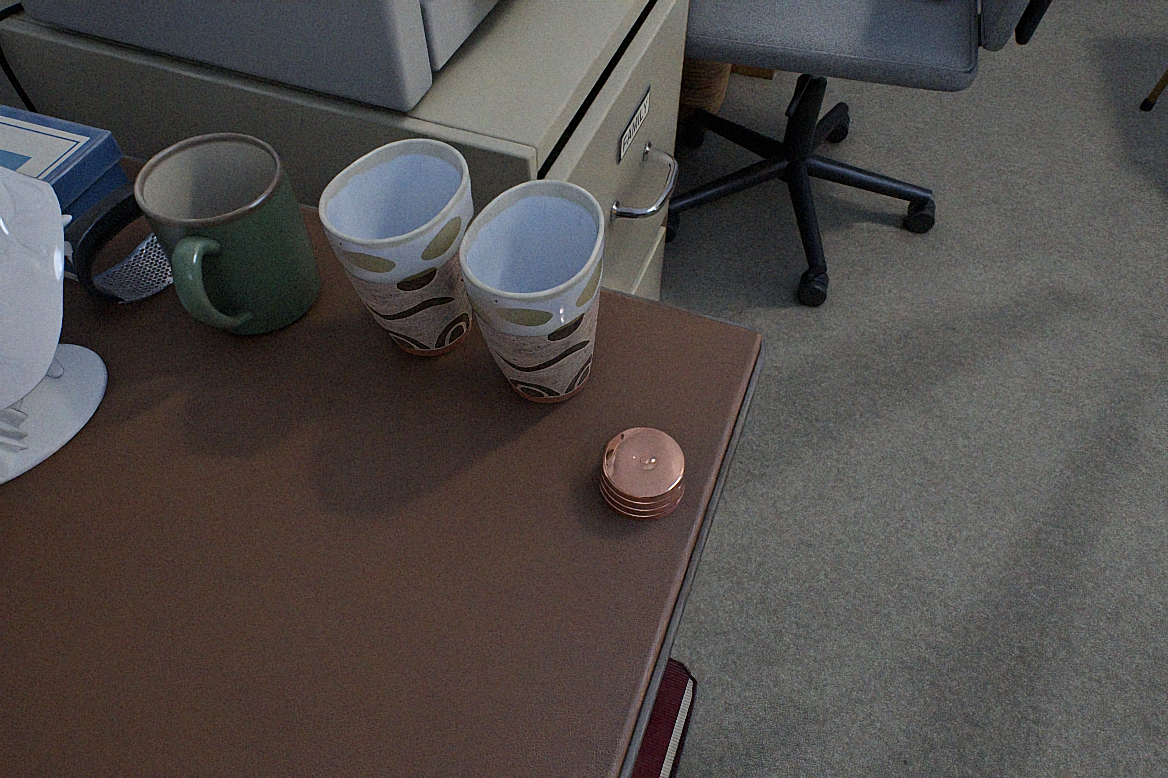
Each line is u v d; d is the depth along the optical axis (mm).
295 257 499
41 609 416
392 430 479
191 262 442
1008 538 1219
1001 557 1201
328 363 510
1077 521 1236
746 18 1215
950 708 1074
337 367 508
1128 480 1278
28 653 402
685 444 472
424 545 435
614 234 844
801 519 1239
